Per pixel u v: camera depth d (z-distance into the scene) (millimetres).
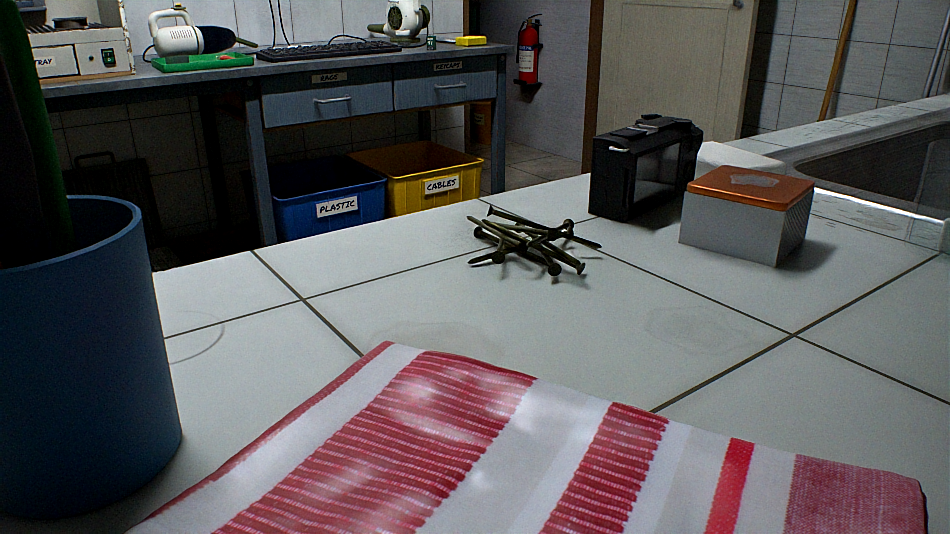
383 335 360
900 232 498
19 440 218
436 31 2709
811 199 471
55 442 222
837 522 211
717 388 312
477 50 2152
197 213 2387
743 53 2616
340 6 2442
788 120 2784
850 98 2550
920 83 2330
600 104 3358
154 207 2226
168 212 2326
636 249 470
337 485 236
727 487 233
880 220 523
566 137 3947
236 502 227
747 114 2936
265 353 343
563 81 3851
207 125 2246
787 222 436
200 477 258
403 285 418
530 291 409
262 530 216
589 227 511
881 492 219
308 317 379
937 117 903
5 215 206
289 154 2518
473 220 494
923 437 275
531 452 256
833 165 728
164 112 2209
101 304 219
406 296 404
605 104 3329
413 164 2693
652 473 243
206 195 2385
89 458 230
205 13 2181
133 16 2060
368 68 1975
